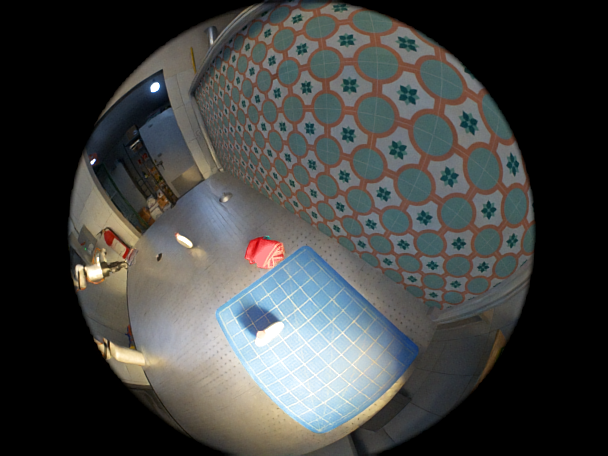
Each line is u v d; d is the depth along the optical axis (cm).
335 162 29.7
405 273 34.1
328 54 10.2
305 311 38.6
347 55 9.0
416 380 34.5
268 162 50.0
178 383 16.7
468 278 15.8
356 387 21.4
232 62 18.4
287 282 44.9
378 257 39.9
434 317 26.9
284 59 14.3
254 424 12.1
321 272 46.0
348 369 25.9
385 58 6.2
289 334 34.6
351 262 47.6
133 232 77.6
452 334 39.2
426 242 23.4
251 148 51.3
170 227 71.1
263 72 19.5
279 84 21.2
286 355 30.5
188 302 41.0
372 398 17.3
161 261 54.3
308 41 8.5
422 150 14.3
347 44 6.8
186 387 16.9
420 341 25.5
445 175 13.3
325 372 26.3
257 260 47.9
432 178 15.7
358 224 37.9
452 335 38.5
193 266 51.4
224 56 16.0
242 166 71.6
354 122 19.6
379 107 14.4
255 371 27.0
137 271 50.3
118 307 57.1
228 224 64.8
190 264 52.1
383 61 6.9
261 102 29.0
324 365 27.8
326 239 54.1
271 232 58.8
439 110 7.5
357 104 16.4
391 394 16.3
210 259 53.1
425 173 16.3
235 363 28.4
